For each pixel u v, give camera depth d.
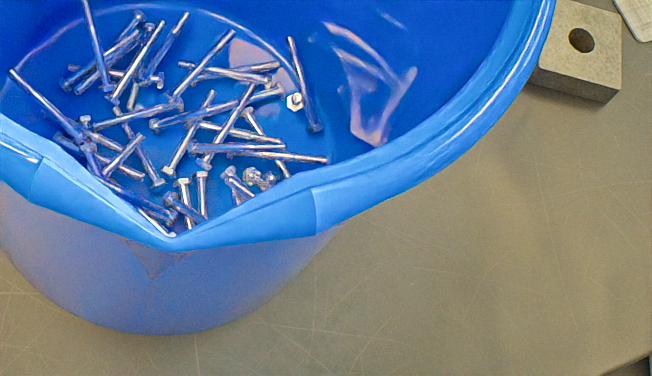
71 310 0.523
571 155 0.572
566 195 0.559
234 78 0.584
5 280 0.543
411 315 0.527
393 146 0.292
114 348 0.523
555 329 0.518
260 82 0.585
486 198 0.560
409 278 0.537
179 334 0.524
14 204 0.390
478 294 0.531
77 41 0.610
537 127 0.582
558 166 0.569
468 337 0.519
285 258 0.403
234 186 0.520
